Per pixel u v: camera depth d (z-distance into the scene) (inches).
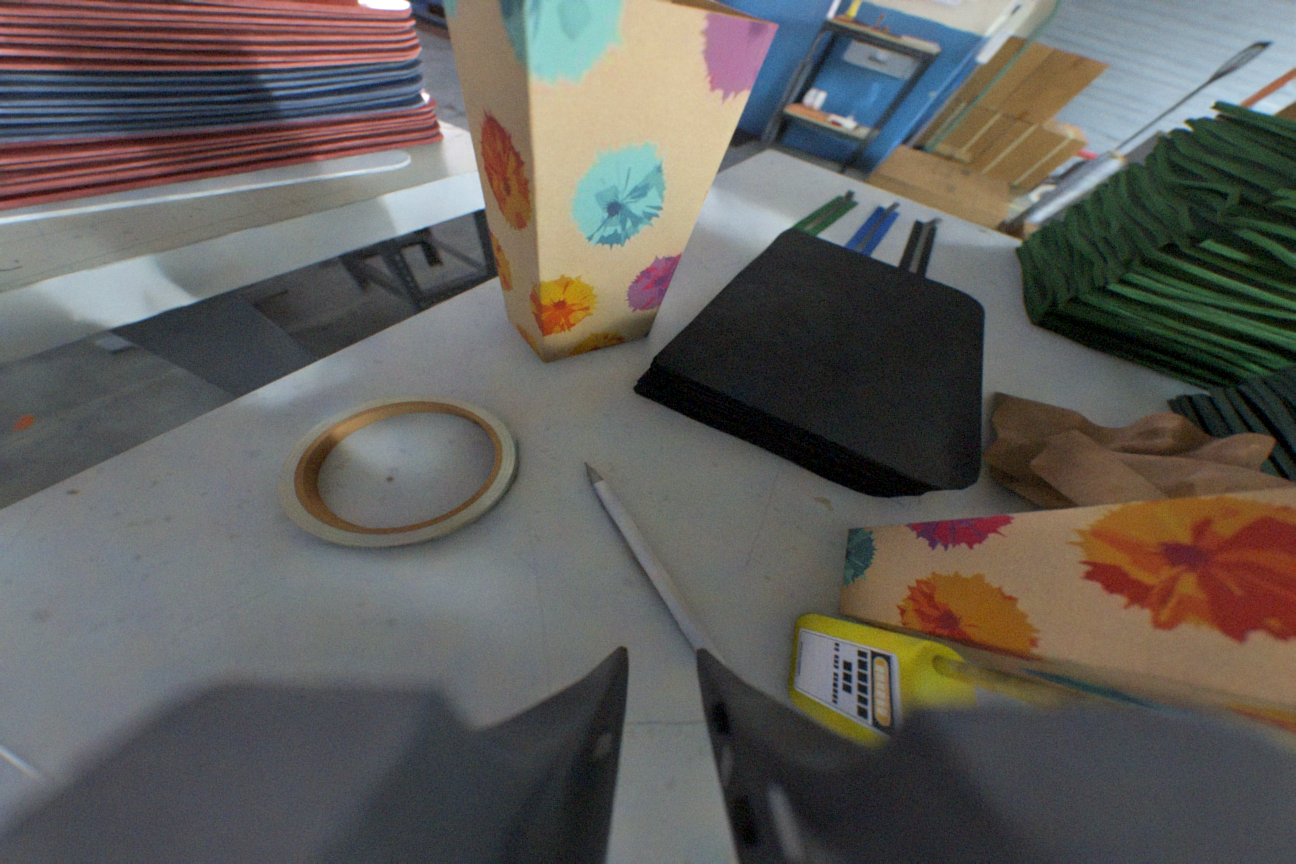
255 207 9.73
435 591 5.30
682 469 7.25
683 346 7.35
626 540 6.08
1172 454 8.73
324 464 6.09
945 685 3.84
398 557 5.47
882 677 4.14
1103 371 12.50
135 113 8.44
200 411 34.16
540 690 4.85
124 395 33.80
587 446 7.18
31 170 8.00
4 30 6.70
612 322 7.96
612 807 2.93
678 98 4.12
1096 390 11.70
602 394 8.03
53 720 3.97
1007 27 131.51
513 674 4.89
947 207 77.02
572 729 2.04
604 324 7.89
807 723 2.16
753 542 6.60
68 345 35.71
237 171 10.24
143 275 8.29
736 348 7.61
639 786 4.47
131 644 4.43
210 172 9.88
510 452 6.43
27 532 4.88
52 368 34.11
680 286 11.05
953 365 8.65
